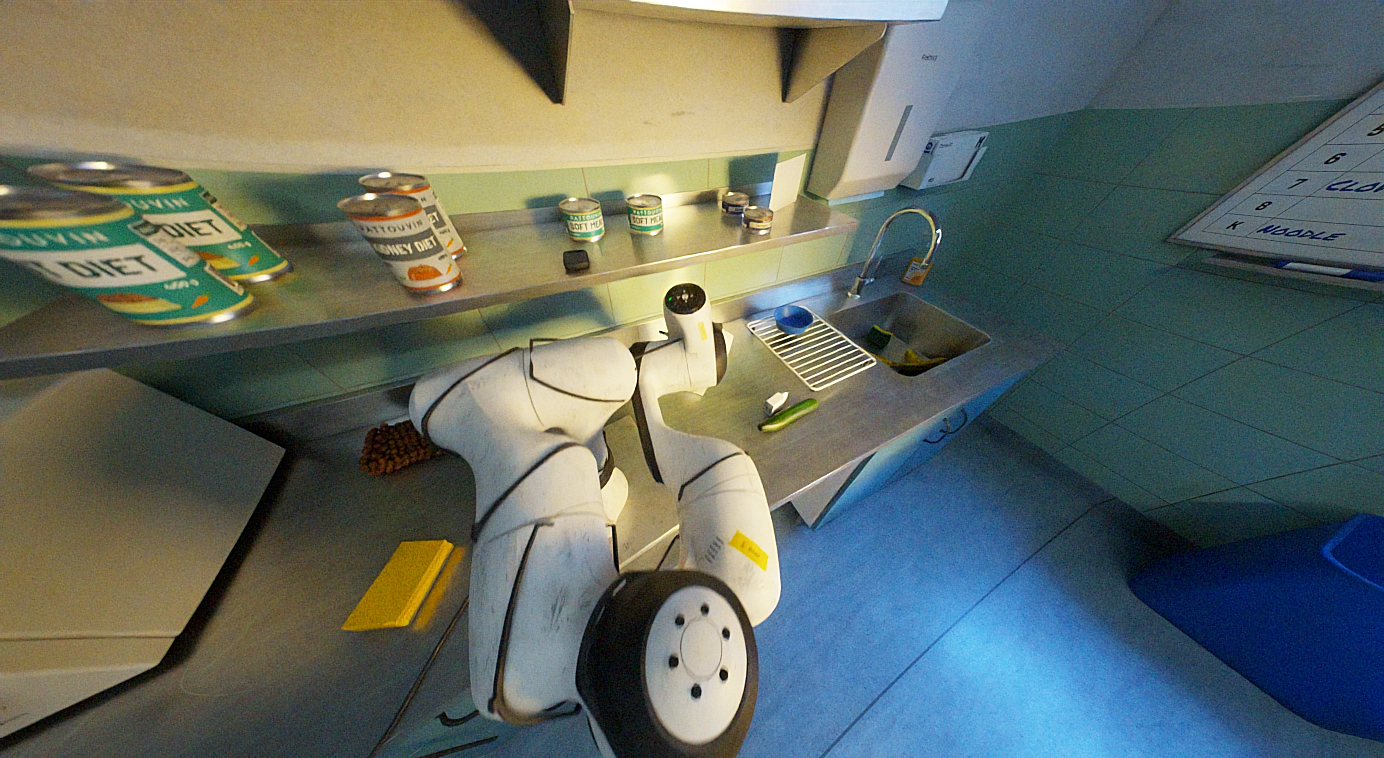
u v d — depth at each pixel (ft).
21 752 1.578
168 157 1.576
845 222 2.476
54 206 1.176
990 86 3.410
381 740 1.481
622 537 1.975
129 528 1.687
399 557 1.843
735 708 0.641
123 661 1.592
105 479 1.680
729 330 3.596
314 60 1.543
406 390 2.521
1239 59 3.698
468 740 2.456
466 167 1.917
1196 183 3.964
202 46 1.457
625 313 3.069
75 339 1.271
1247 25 3.654
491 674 0.726
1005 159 4.317
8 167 1.508
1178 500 4.777
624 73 1.976
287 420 2.319
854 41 1.945
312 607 1.801
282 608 1.805
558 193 2.199
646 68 2.008
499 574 0.808
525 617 0.761
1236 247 3.876
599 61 1.897
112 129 1.508
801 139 2.771
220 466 2.023
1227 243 3.902
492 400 1.128
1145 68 4.045
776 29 2.205
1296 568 3.618
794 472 2.385
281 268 1.630
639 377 1.654
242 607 1.817
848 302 4.101
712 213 2.525
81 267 1.183
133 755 1.537
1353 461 3.888
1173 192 4.072
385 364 2.411
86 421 1.699
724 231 2.275
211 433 2.041
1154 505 4.959
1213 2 3.745
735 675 0.662
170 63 1.460
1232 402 4.208
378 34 1.561
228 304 1.376
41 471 1.567
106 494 1.668
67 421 1.660
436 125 1.778
